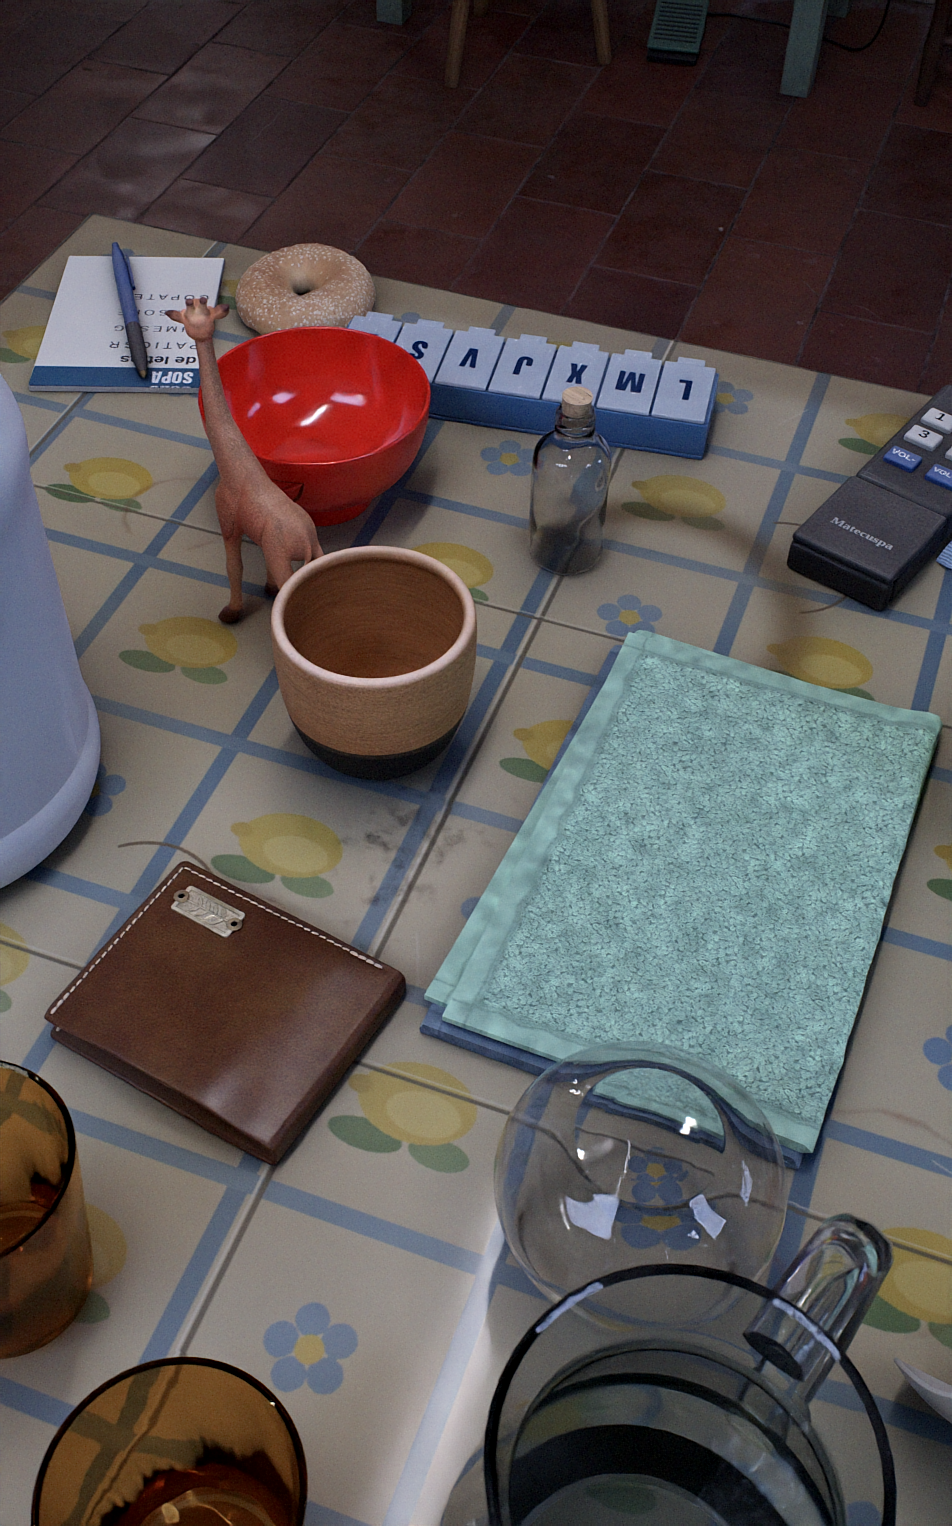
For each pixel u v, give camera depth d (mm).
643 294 2355
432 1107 618
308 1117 607
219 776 729
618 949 651
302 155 2614
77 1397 542
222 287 998
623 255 2426
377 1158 603
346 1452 532
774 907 666
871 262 2424
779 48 2903
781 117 2727
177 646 785
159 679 770
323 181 2559
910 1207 594
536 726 753
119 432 898
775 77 2826
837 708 743
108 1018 620
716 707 743
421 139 2656
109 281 992
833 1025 627
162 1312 562
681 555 836
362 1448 533
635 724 735
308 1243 580
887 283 2386
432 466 883
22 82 2768
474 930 660
